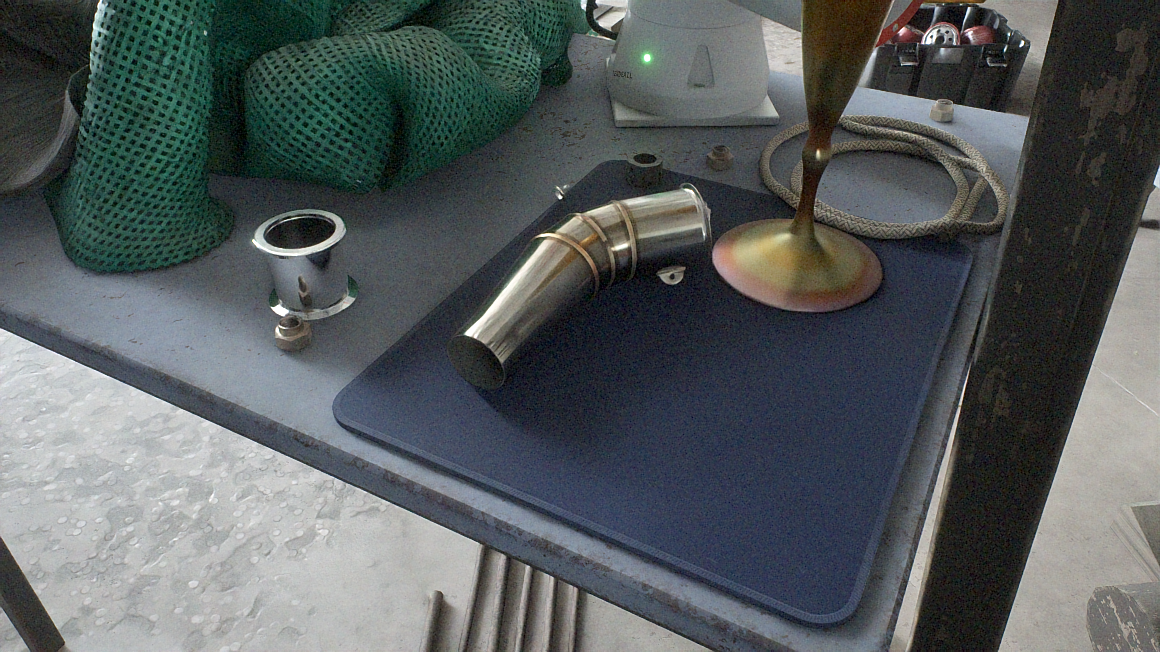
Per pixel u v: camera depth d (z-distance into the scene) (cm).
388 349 51.2
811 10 47.3
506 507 42.3
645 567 39.6
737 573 38.9
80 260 58.1
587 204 65.0
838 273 55.9
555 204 64.9
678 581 39.0
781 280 55.4
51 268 58.3
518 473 43.5
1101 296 45.6
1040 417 51.0
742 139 74.8
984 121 77.8
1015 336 49.0
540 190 67.4
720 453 44.7
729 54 74.2
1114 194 42.6
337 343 52.3
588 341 52.0
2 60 73.7
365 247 60.7
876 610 38.0
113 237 57.9
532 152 72.6
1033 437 51.9
